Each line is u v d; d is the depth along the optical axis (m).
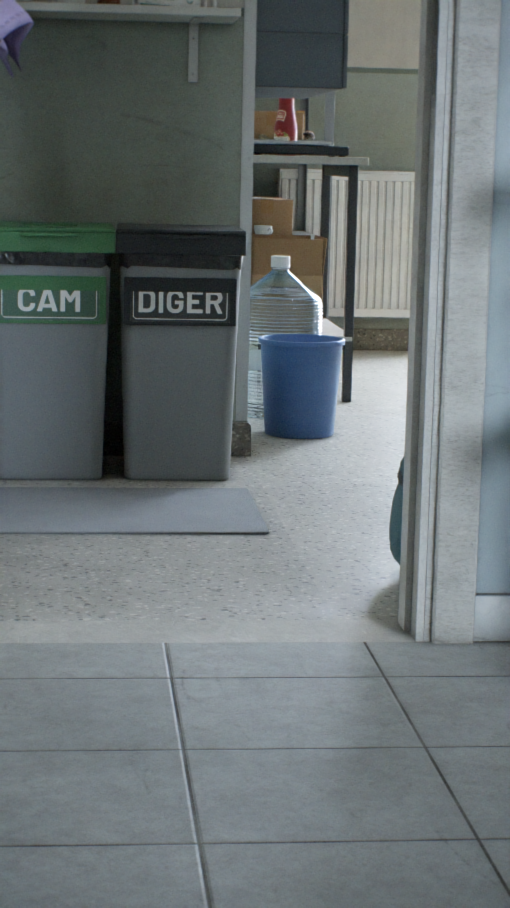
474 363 2.845
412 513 2.934
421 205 2.851
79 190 4.564
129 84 4.532
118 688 2.629
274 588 3.266
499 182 2.813
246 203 4.609
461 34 2.757
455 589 2.904
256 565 3.447
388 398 5.930
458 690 2.658
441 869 1.980
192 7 4.271
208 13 4.277
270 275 5.811
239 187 4.602
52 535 3.675
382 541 3.692
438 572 2.896
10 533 3.681
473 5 2.752
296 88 4.803
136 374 4.270
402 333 7.437
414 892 1.916
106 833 2.063
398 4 7.224
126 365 4.271
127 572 3.364
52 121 4.529
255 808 2.155
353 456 4.747
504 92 2.790
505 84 2.788
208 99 4.557
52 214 4.567
